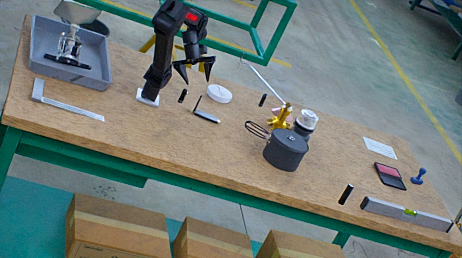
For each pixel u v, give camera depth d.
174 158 2.696
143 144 2.689
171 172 2.741
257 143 3.054
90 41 3.173
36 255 3.040
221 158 2.834
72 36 2.935
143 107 2.914
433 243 3.013
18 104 2.572
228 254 3.304
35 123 2.525
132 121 2.791
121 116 2.789
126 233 3.186
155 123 2.849
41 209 3.288
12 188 3.325
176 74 3.279
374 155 3.425
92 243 3.055
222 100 3.220
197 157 2.768
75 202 3.219
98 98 2.829
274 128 3.214
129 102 2.901
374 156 3.416
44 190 3.405
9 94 2.601
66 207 3.369
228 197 2.829
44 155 2.698
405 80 7.411
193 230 3.345
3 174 2.650
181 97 3.057
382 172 3.275
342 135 3.464
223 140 2.957
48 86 2.753
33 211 3.255
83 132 2.594
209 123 3.027
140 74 3.137
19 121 2.512
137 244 3.156
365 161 3.333
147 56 3.310
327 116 3.575
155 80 2.957
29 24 3.100
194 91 3.213
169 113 2.959
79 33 3.149
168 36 2.741
